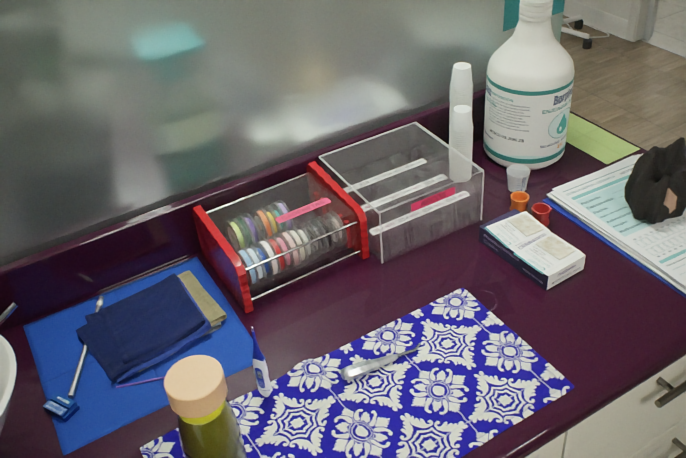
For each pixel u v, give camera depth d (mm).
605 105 3424
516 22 1382
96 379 1003
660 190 1138
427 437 891
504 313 1055
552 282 1084
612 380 945
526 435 887
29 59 951
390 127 1312
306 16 1137
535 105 1257
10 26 919
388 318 1062
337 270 1156
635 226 1166
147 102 1066
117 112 1050
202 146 1152
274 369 997
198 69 1084
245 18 1084
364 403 939
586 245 1166
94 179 1081
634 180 1177
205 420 739
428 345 1012
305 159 1243
